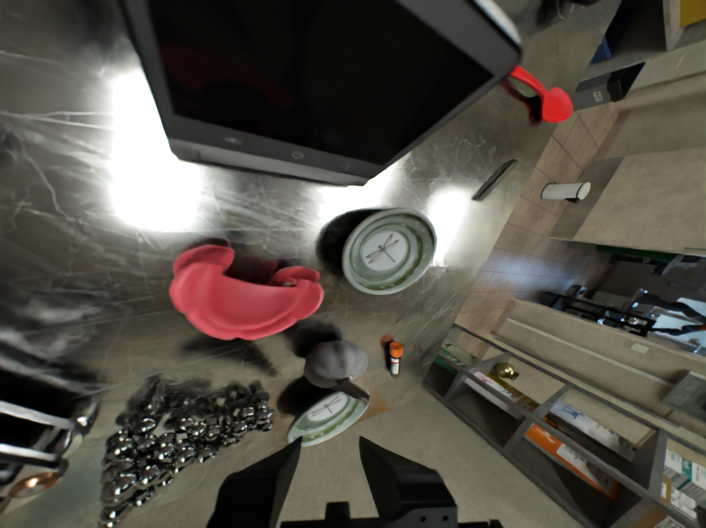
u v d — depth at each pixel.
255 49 0.059
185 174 0.113
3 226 0.092
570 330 2.300
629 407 1.919
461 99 0.083
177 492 0.202
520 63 0.189
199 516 0.750
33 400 0.121
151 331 0.136
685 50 1.774
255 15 0.052
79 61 0.084
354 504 0.860
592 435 1.171
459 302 0.316
